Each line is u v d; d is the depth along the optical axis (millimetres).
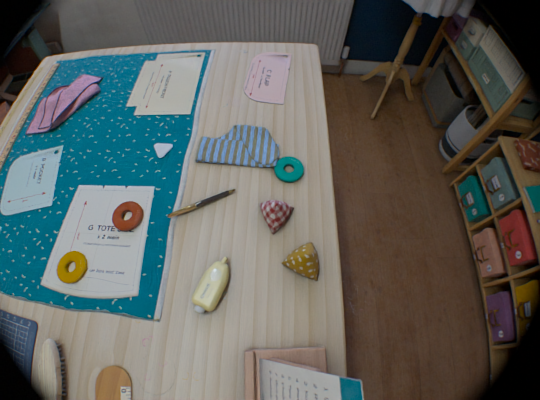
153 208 486
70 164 536
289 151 542
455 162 1453
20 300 406
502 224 1108
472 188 1324
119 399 342
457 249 1352
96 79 656
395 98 1873
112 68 683
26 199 497
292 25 1598
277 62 671
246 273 431
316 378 236
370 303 1243
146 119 588
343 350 376
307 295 414
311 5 1473
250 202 489
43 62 726
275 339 385
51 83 670
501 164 1138
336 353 374
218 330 392
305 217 474
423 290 1262
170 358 373
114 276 429
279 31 1643
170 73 659
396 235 1398
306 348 366
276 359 334
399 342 1157
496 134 1412
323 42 1697
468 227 1343
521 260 970
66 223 473
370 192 1519
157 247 452
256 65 666
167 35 1680
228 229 466
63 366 361
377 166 1600
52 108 603
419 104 1848
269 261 439
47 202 493
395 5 1496
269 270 432
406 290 1265
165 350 378
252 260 440
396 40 1717
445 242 1372
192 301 396
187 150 546
